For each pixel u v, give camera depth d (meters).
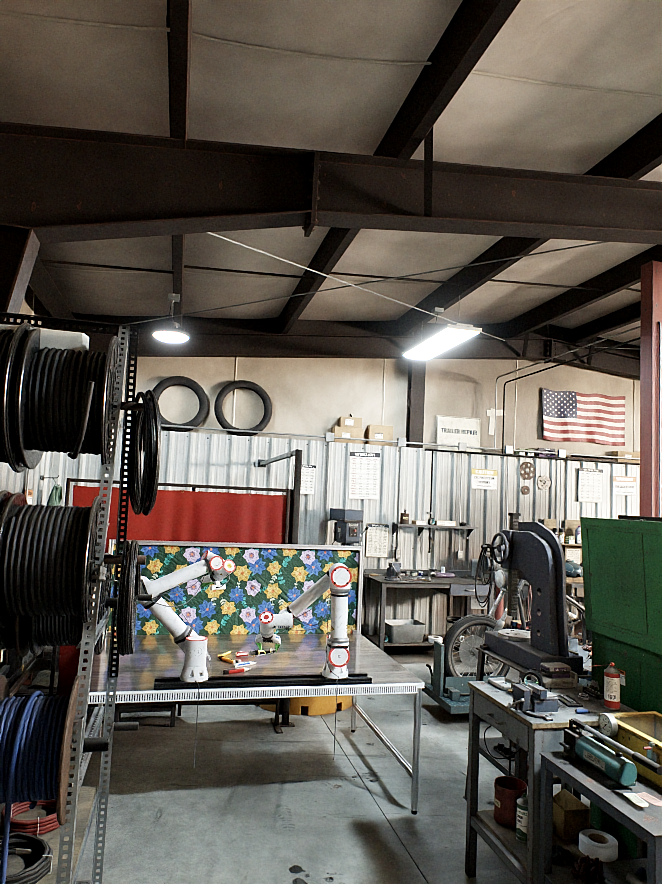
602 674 3.113
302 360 7.516
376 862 3.054
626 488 8.280
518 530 3.723
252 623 4.654
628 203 3.891
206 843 3.151
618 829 2.937
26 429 2.195
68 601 2.020
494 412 8.074
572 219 3.783
